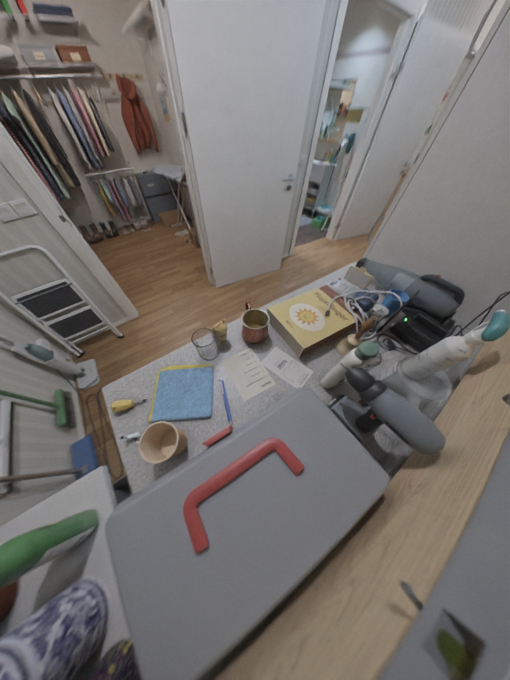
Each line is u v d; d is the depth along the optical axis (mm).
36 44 1374
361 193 2272
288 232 2194
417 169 539
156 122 2453
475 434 246
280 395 485
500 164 405
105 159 2443
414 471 273
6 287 1052
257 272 2189
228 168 1226
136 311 1824
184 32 703
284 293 2048
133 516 217
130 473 375
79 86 1855
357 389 315
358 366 356
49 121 1917
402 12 1122
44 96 1762
